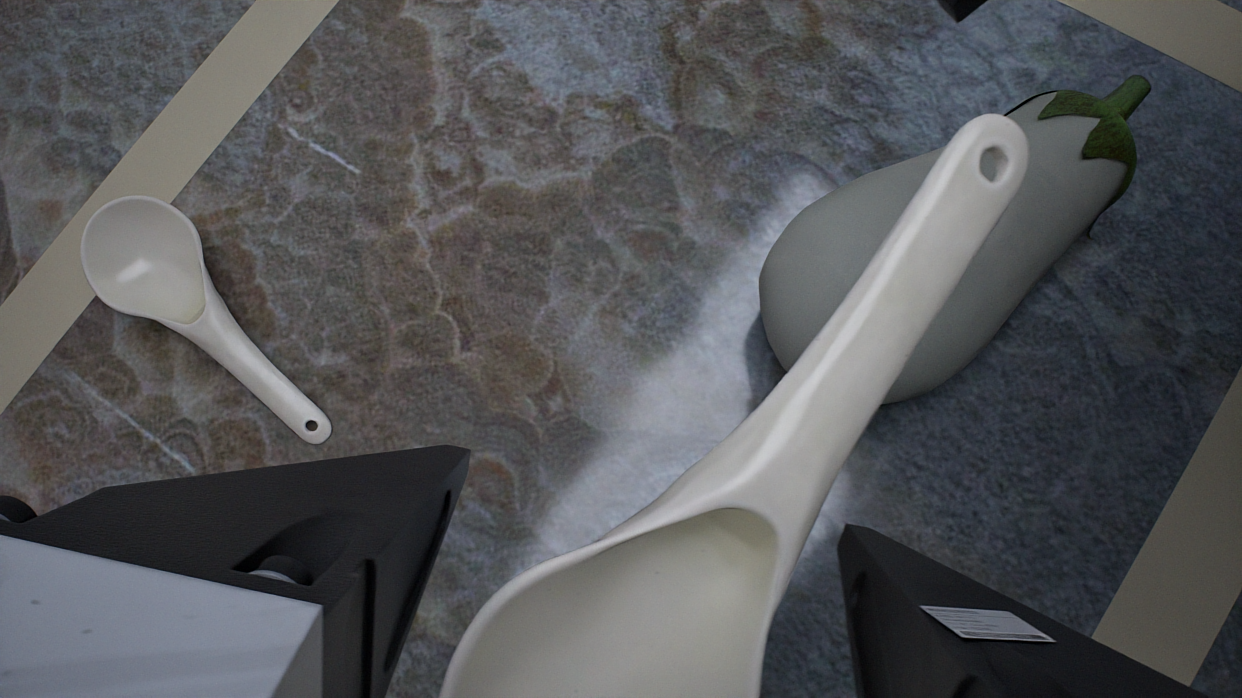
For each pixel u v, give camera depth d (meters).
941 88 0.347
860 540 0.126
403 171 0.361
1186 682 0.284
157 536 0.079
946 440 0.312
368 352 0.342
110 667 0.060
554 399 0.330
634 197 0.348
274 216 0.361
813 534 0.308
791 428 0.118
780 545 0.119
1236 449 0.301
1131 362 0.313
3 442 0.347
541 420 0.328
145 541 0.077
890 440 0.314
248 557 0.079
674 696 0.131
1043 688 0.087
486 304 0.342
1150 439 0.305
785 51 0.358
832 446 0.119
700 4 0.368
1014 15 0.353
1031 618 0.105
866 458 0.313
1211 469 0.300
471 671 0.118
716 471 0.117
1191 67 0.340
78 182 0.375
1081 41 0.347
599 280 0.340
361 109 0.370
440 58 0.373
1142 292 0.319
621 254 0.342
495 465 0.325
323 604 0.072
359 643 0.088
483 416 0.331
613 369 0.331
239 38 0.386
